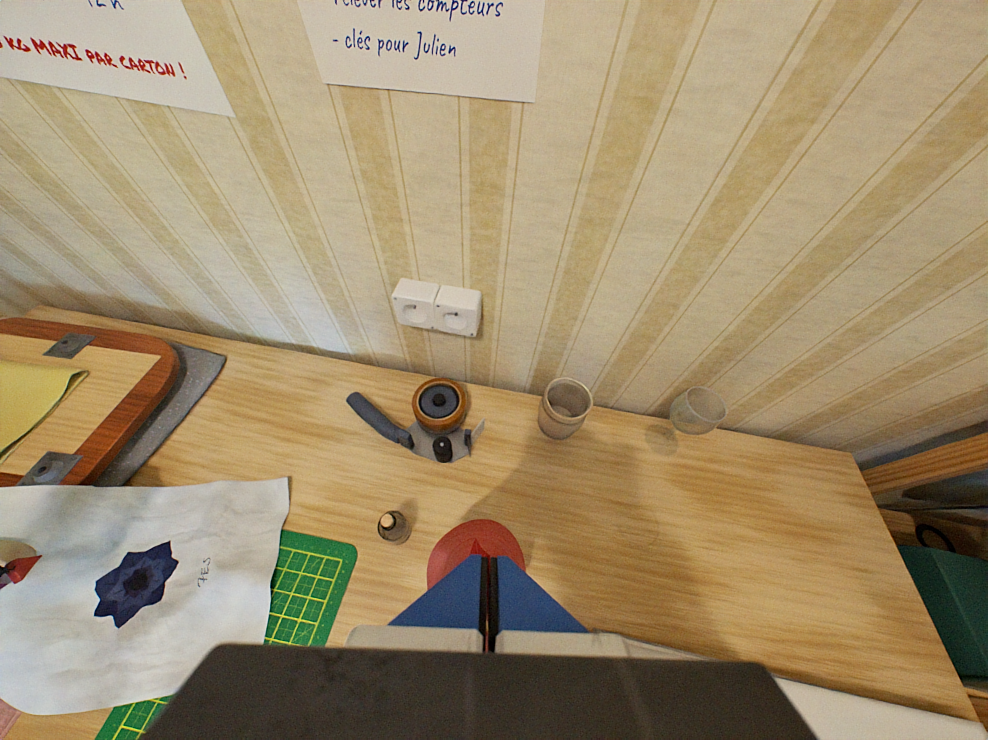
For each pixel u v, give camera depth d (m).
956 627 0.538
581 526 0.540
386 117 0.333
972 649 0.517
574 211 0.378
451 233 0.429
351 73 0.307
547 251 0.426
